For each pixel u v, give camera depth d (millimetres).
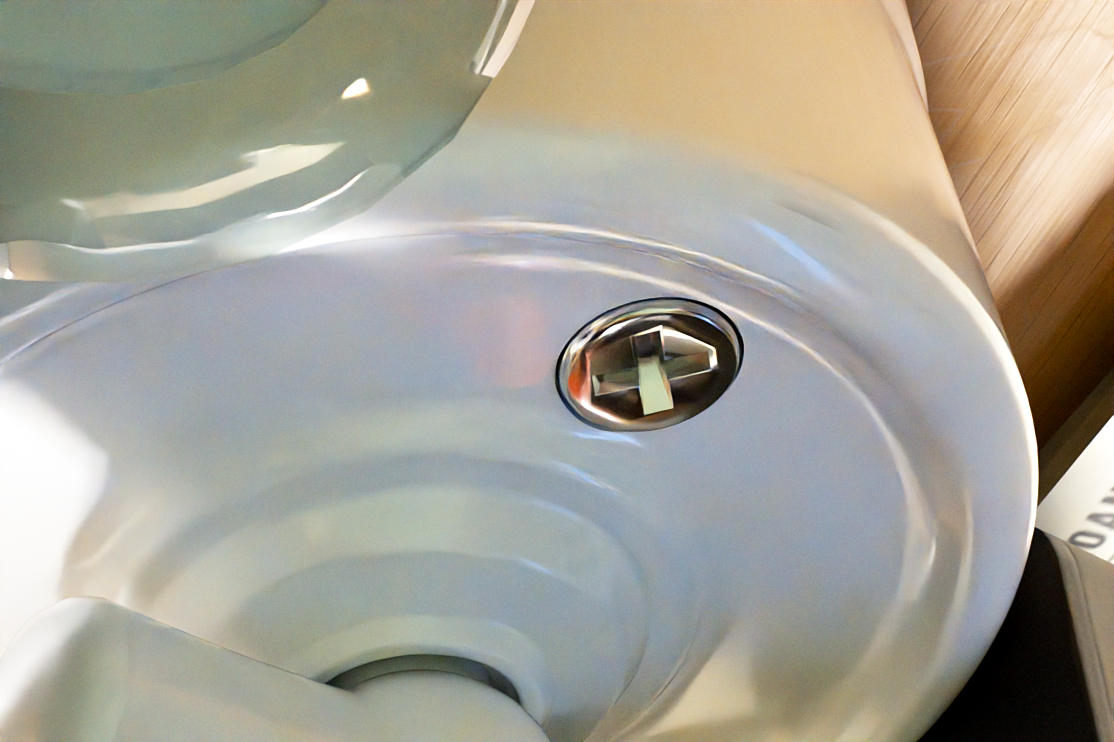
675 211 99
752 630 125
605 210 98
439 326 105
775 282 103
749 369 110
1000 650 133
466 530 110
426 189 96
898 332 106
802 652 127
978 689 133
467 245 101
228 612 110
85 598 102
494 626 112
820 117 106
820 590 123
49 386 103
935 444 113
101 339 102
